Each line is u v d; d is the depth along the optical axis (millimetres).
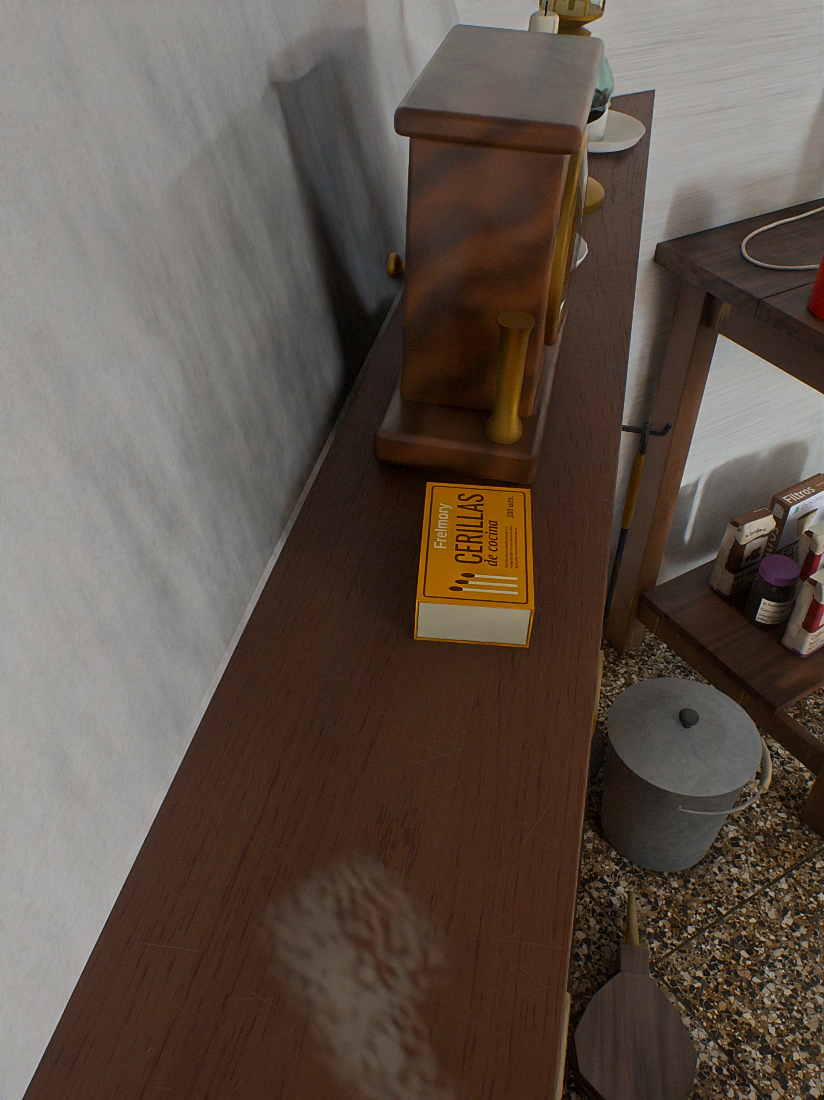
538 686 593
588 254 1030
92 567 479
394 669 598
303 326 723
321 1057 432
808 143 1697
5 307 432
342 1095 420
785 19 1514
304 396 718
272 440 670
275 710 572
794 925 1680
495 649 614
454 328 705
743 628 1959
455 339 710
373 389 825
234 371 625
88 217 491
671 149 1533
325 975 458
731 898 1712
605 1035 1491
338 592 645
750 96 1563
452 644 615
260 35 687
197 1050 432
